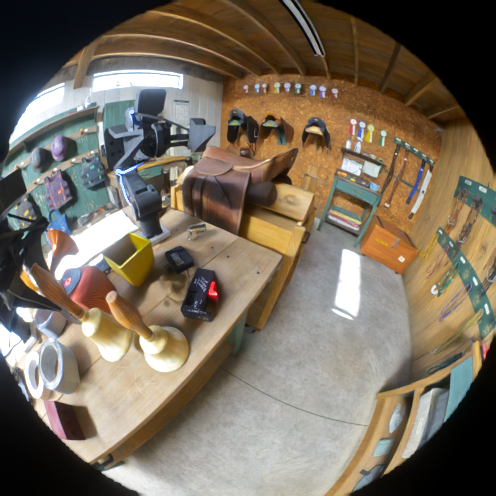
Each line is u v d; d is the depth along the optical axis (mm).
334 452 259
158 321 239
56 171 597
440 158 592
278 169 497
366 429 324
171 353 177
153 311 252
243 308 281
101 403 90
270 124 1581
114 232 419
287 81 1338
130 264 233
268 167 471
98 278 192
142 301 263
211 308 275
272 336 975
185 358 194
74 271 168
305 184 2180
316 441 371
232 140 2228
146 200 313
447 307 462
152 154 182
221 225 642
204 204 639
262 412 576
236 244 426
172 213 546
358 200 1912
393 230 1452
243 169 516
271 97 1651
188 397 474
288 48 588
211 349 217
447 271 585
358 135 1356
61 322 152
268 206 567
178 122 1712
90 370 126
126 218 486
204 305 258
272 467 252
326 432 410
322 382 702
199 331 238
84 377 109
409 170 1130
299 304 1187
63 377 66
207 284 285
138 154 183
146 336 146
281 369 794
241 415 558
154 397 137
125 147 125
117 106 756
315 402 599
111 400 104
